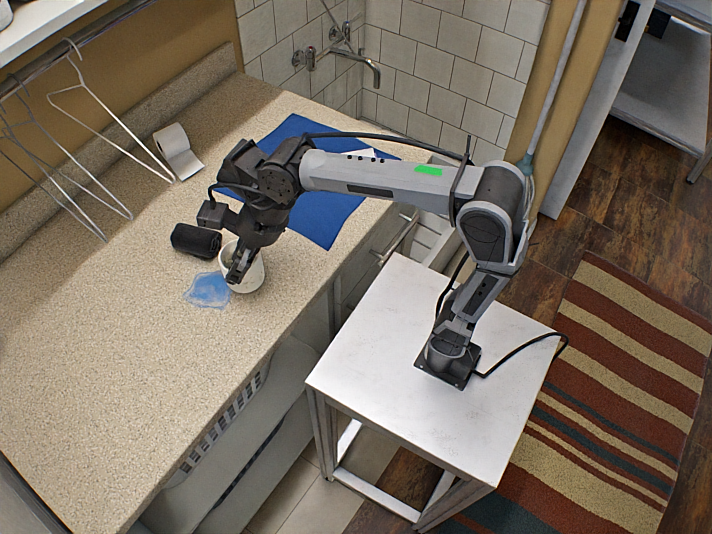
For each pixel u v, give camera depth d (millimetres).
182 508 1117
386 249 1213
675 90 2494
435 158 1998
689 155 2520
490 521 1493
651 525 1450
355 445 1646
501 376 872
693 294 1990
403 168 580
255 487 1525
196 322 874
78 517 675
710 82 3010
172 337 856
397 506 1407
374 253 1095
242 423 1243
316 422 1042
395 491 1560
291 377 1316
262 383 1279
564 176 1999
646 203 2288
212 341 854
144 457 737
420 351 893
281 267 941
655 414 1682
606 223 2206
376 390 857
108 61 956
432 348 793
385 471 1597
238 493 1513
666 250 2126
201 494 1138
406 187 565
